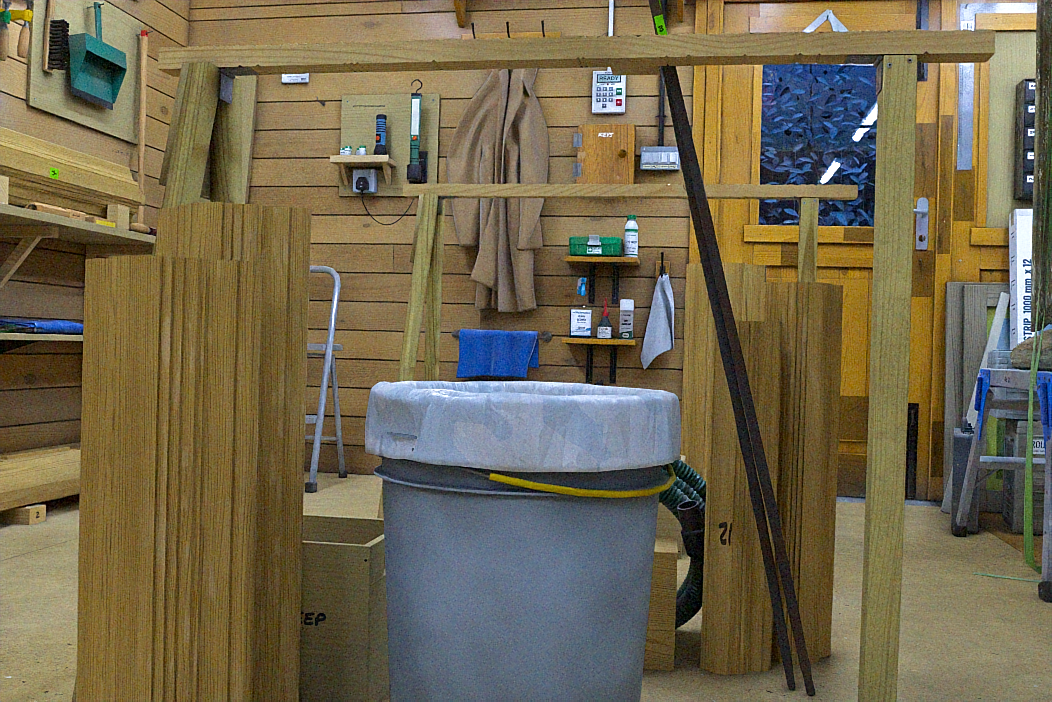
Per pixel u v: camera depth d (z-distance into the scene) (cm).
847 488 367.7
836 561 256.6
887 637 133.6
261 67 150.6
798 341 170.1
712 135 374.0
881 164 133.8
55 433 335.7
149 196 388.9
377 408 123.3
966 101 359.9
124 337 110.4
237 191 159.5
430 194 271.5
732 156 374.5
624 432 115.4
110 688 111.4
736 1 373.0
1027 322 342.0
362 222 400.4
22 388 318.4
